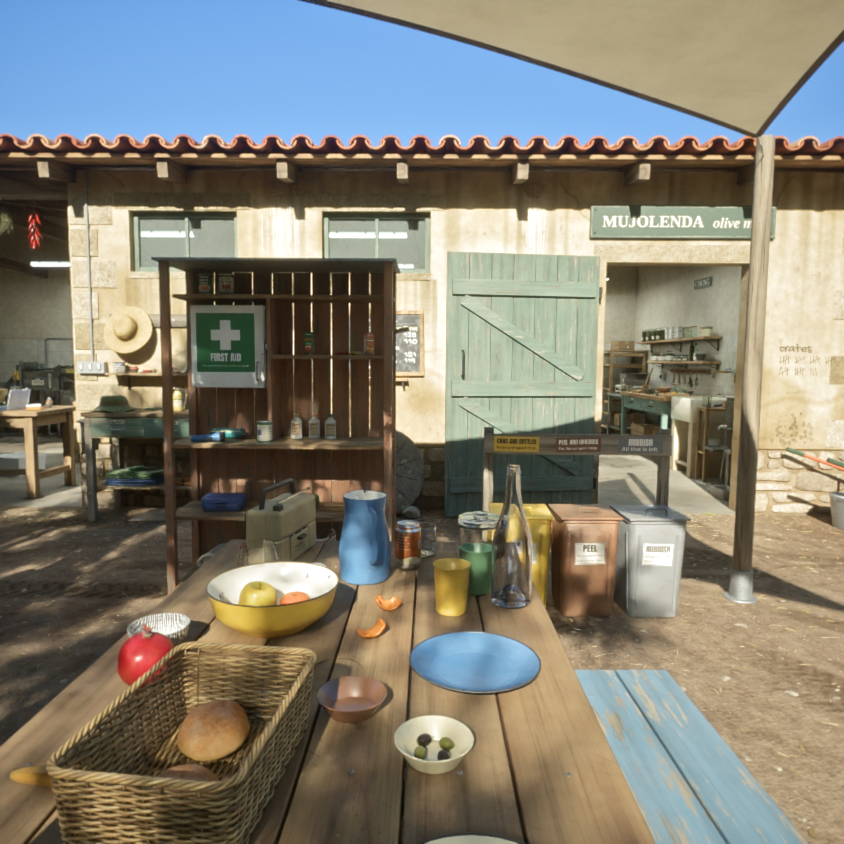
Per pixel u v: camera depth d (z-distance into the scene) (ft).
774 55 7.494
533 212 17.300
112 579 12.252
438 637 3.819
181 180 16.990
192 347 10.838
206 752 2.653
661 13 6.683
